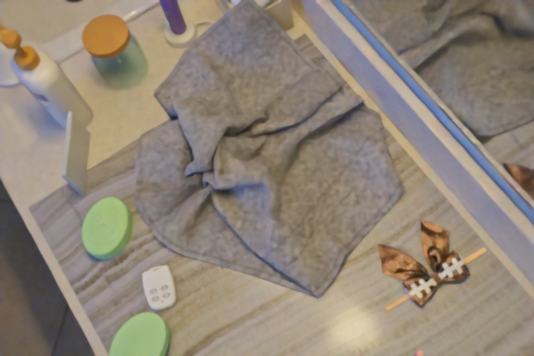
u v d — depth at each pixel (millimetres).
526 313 859
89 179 994
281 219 901
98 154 1009
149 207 938
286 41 1019
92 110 1040
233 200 947
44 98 920
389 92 917
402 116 927
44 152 1020
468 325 860
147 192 953
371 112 981
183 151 968
